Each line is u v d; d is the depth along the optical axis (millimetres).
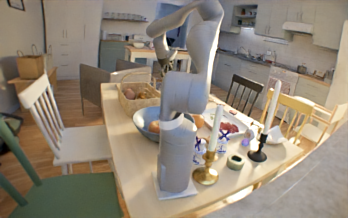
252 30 4177
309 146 2196
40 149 1305
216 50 4625
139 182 472
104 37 3870
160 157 431
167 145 404
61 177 668
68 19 2923
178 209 404
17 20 1944
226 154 688
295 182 335
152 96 1058
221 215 249
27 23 2160
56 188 611
